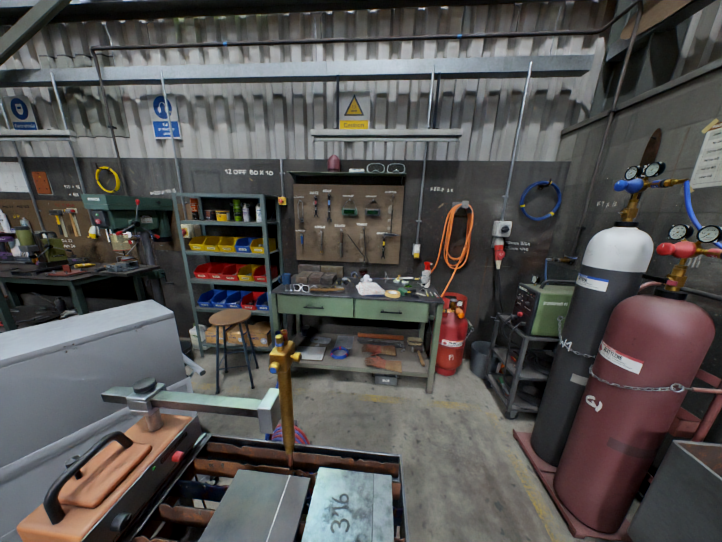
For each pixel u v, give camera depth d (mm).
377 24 2061
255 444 789
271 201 2328
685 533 805
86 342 822
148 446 592
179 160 2304
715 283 1111
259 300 2380
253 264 2456
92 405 863
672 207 1289
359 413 1855
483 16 1955
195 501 1270
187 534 801
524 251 2236
